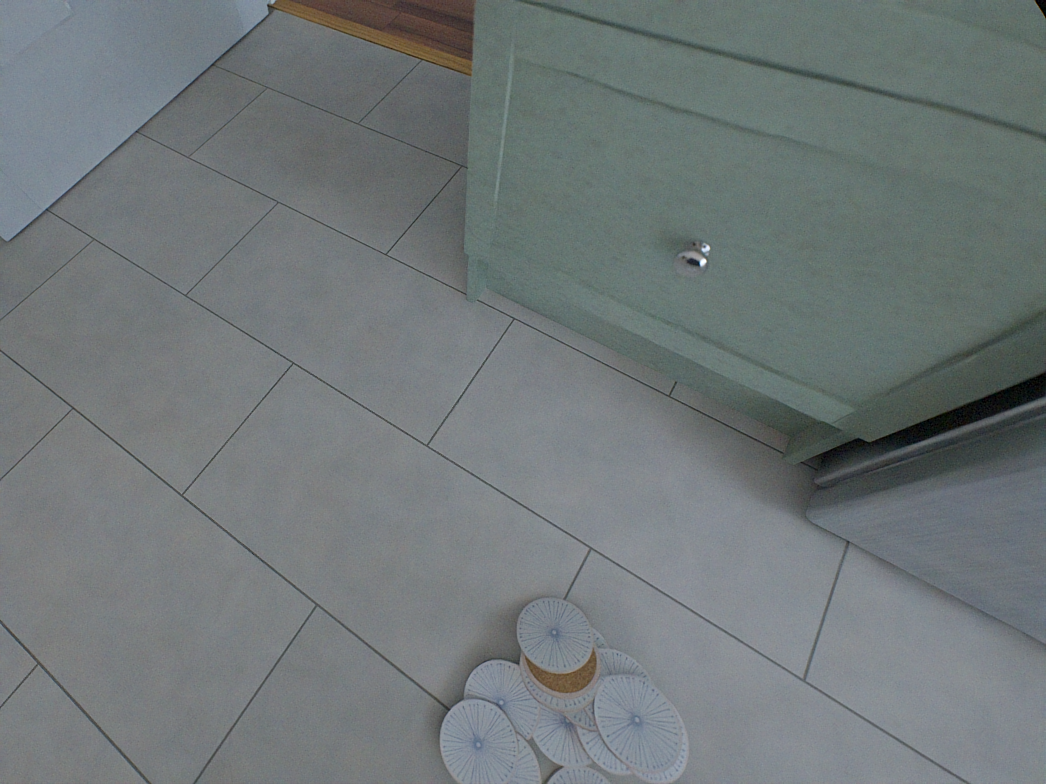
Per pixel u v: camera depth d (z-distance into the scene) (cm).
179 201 109.3
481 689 64.4
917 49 32.5
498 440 79.9
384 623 69.7
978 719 60.5
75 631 72.5
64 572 76.2
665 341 66.8
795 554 69.4
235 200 108.1
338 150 112.4
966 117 33.8
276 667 68.4
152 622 72.1
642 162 49.5
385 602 70.9
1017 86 31.2
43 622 73.4
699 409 79.5
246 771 63.6
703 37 38.2
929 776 58.6
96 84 108.0
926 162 36.7
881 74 34.4
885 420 56.4
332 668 67.8
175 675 68.9
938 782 58.3
